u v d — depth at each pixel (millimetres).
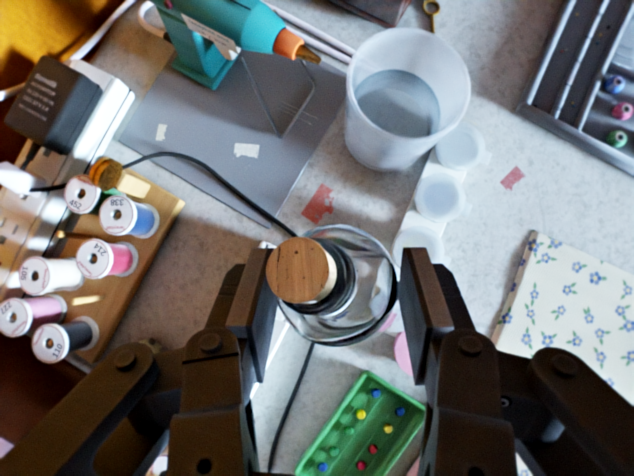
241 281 101
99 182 220
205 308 281
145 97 292
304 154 285
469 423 56
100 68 297
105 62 297
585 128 277
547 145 282
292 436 273
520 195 280
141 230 256
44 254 276
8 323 232
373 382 270
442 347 77
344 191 284
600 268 272
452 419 57
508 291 276
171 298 282
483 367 71
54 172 260
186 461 53
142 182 262
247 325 86
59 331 231
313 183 285
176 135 289
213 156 287
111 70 296
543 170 281
